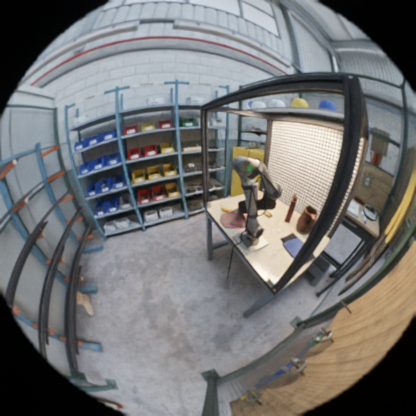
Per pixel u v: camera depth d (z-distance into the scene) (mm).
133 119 1378
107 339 467
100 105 1003
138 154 1352
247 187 503
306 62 1708
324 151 628
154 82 955
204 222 2079
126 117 1311
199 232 1883
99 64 570
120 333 584
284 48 1339
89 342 326
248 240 692
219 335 732
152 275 1240
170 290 1111
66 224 997
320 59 1661
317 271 995
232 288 1152
